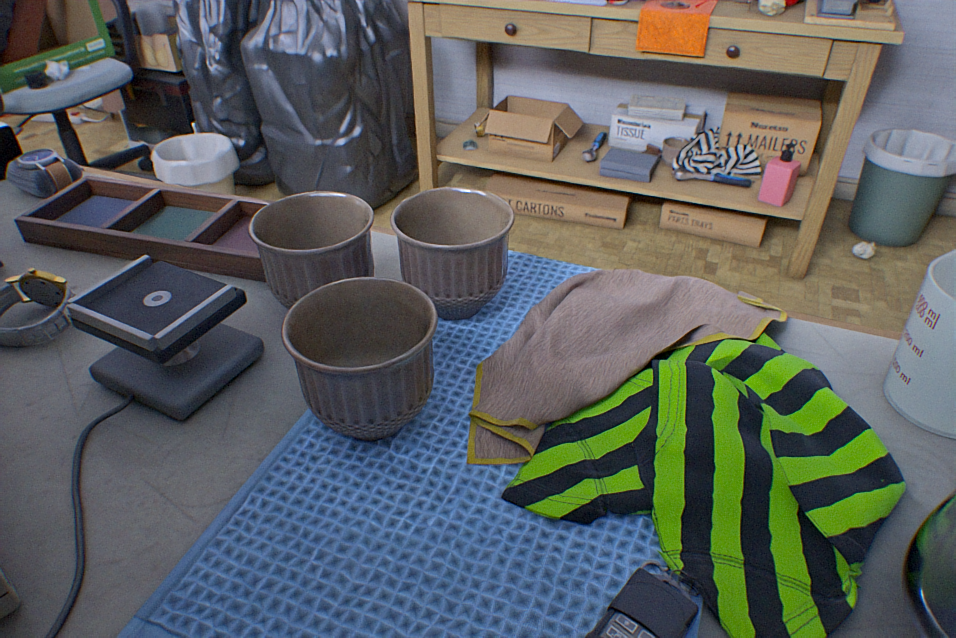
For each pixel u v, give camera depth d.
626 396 0.467
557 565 0.379
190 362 0.493
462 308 0.528
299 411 0.479
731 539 0.390
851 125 1.850
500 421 0.457
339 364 0.475
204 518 0.409
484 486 0.423
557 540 0.392
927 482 0.425
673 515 0.394
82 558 0.385
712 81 2.513
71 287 0.603
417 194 0.548
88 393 0.496
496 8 2.022
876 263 2.221
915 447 0.448
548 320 0.521
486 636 0.348
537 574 0.375
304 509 0.410
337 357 0.474
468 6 2.048
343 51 2.116
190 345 0.497
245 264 0.600
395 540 0.393
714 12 1.830
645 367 0.482
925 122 2.331
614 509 0.398
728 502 0.399
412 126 3.094
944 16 2.147
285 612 0.359
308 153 2.382
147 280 0.493
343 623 0.354
